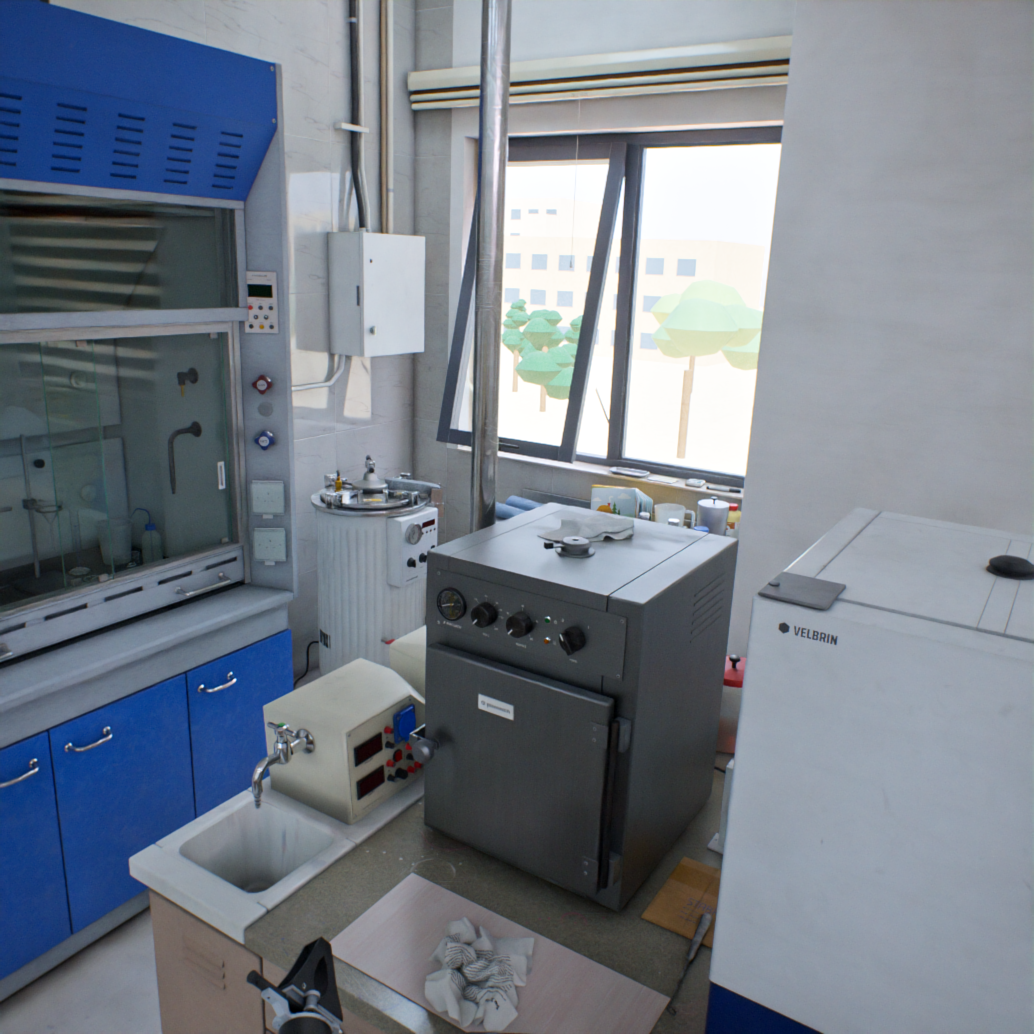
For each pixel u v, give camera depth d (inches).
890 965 37.16
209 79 86.85
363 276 144.76
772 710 37.62
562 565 55.78
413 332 157.67
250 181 95.47
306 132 139.66
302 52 136.28
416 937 53.35
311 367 149.34
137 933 98.48
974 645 33.13
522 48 145.73
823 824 37.46
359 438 162.39
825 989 39.02
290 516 106.22
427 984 48.43
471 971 49.56
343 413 157.73
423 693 76.41
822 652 35.93
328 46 140.33
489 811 57.86
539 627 53.93
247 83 90.57
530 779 55.42
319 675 160.44
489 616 54.92
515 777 56.05
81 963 94.08
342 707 65.19
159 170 86.34
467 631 57.08
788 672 36.89
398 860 60.22
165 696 96.83
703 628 59.42
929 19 105.94
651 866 59.04
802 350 121.80
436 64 155.00
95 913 94.14
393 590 142.61
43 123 75.55
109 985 91.41
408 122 158.59
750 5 125.77
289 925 54.02
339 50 142.35
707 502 134.94
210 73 86.82
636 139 143.49
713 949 41.79
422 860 60.31
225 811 64.39
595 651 52.11
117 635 92.89
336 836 62.10
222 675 103.14
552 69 140.04
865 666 35.11
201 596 103.74
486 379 63.29
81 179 80.67
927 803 34.92
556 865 55.75
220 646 102.38
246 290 98.52
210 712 102.60
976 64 104.37
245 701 106.91
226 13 124.11
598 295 145.34
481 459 64.87
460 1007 48.20
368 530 138.52
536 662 54.76
